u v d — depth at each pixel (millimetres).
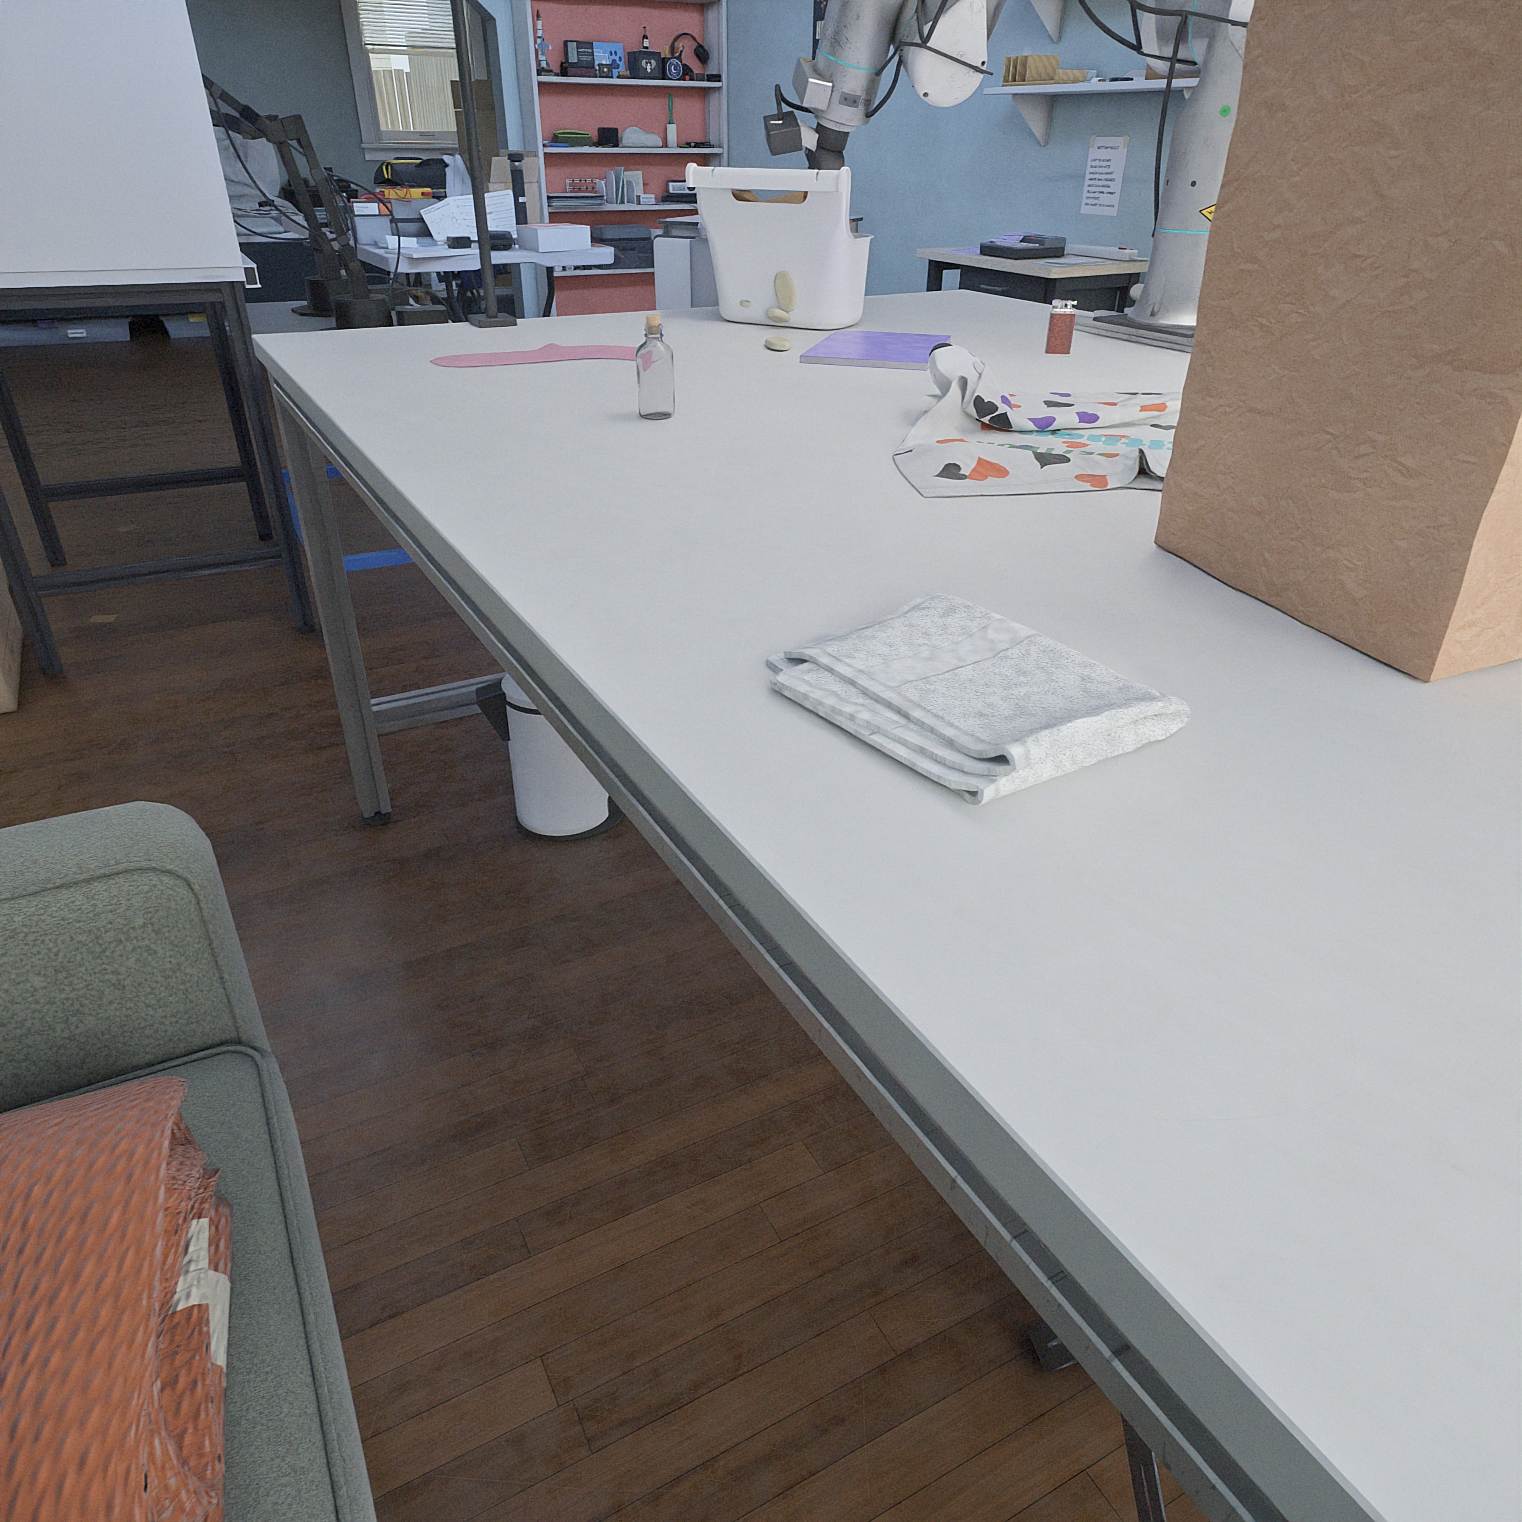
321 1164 1332
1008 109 3905
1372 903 441
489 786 2098
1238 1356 278
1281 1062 365
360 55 7876
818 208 1593
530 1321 1160
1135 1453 941
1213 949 415
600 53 5369
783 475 984
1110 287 3483
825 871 456
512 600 716
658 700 592
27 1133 648
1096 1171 326
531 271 5686
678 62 5402
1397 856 470
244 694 2428
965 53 1420
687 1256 1227
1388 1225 312
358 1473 649
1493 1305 291
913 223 4499
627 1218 1269
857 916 430
